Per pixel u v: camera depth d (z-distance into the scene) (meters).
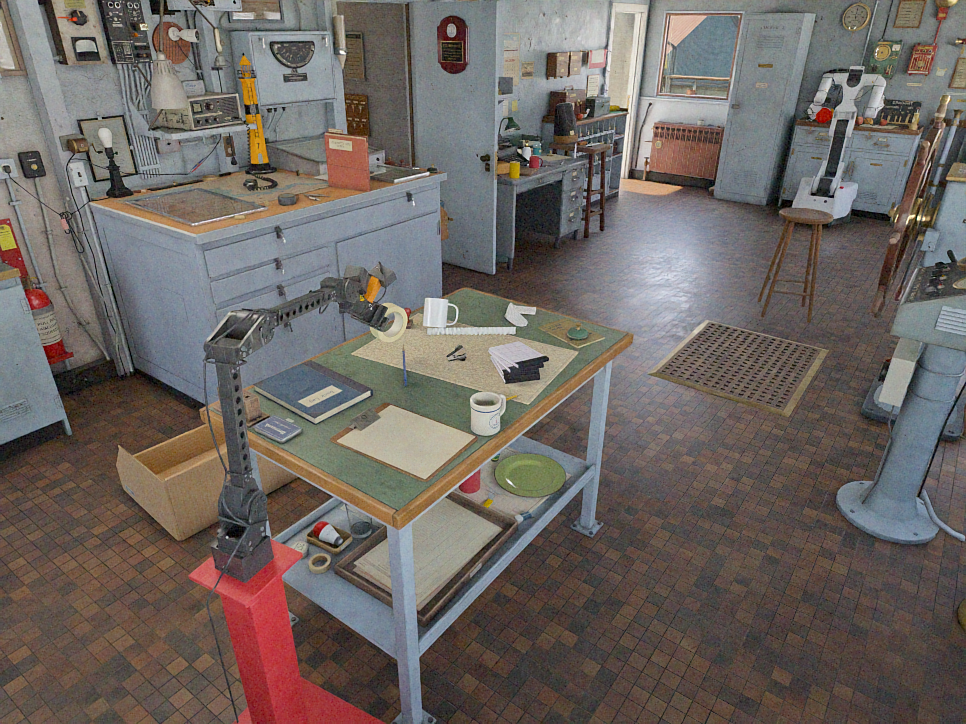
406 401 1.857
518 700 1.977
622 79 8.299
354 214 3.543
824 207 6.551
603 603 2.311
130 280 3.358
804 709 1.959
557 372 2.011
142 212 3.117
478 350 2.142
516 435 1.769
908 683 2.040
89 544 2.549
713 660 2.108
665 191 8.037
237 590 1.424
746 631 2.210
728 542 2.590
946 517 2.733
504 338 2.225
